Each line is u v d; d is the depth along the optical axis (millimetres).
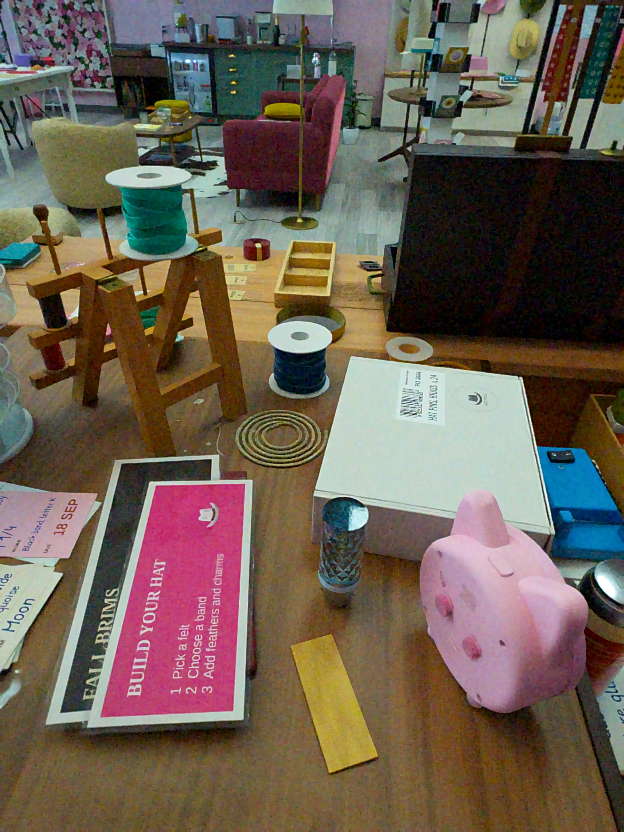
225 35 6921
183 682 356
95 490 514
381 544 452
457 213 625
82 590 411
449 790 324
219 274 528
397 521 433
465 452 481
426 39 4336
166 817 311
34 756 334
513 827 311
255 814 313
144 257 497
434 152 590
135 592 409
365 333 773
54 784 322
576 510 559
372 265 964
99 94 7822
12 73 5070
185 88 7213
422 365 596
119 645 375
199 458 532
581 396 755
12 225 2351
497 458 475
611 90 3115
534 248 647
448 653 369
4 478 524
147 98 7518
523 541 333
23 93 5061
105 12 7169
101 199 4091
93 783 323
